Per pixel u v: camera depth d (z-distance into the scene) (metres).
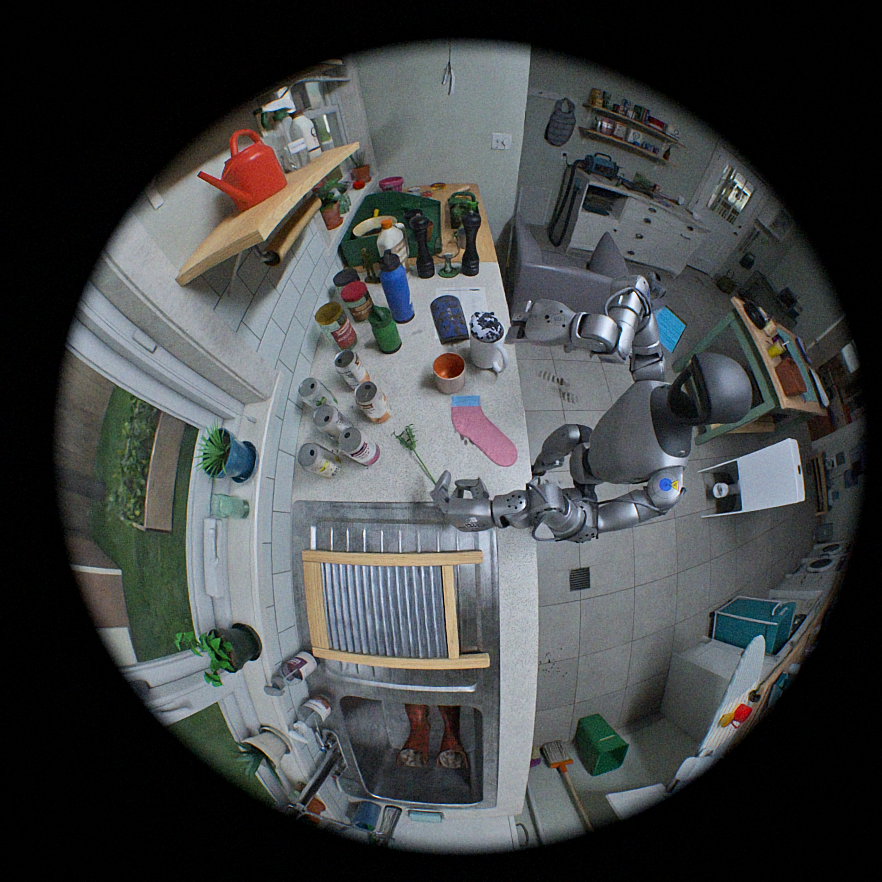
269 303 0.477
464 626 0.520
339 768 0.320
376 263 0.858
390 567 0.542
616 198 1.530
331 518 0.589
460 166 1.020
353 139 0.698
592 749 0.724
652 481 0.412
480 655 0.480
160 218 0.107
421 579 0.532
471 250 0.715
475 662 0.463
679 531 1.386
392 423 0.658
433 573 0.537
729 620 0.940
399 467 0.626
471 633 0.515
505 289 1.972
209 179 0.115
